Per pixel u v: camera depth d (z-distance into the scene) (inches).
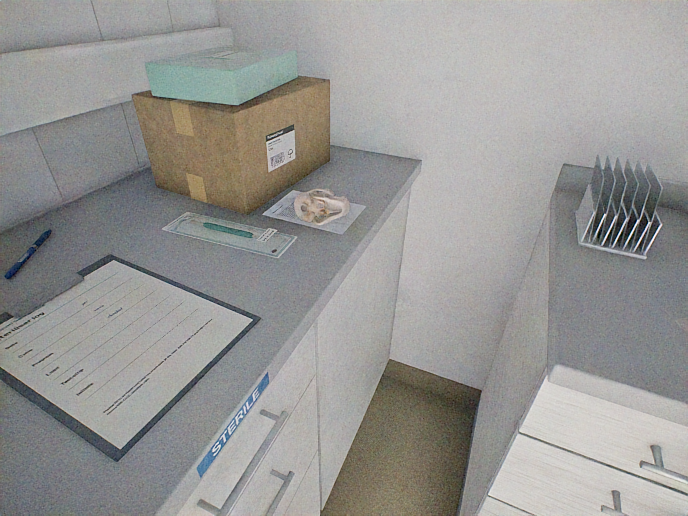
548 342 22.87
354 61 39.22
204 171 30.92
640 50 30.14
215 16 41.99
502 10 32.29
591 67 31.88
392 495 47.93
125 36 33.42
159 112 29.94
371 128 42.16
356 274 32.18
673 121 31.57
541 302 28.42
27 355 19.15
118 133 35.05
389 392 59.94
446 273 47.96
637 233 28.13
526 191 39.05
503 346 44.10
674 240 30.02
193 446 15.74
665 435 20.47
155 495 14.23
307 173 37.48
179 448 15.66
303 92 33.13
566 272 26.41
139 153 37.55
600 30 30.47
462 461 51.50
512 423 27.06
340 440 42.46
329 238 28.61
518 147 37.24
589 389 19.94
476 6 32.86
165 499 14.13
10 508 13.80
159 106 29.61
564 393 21.70
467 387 56.52
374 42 37.54
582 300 24.09
